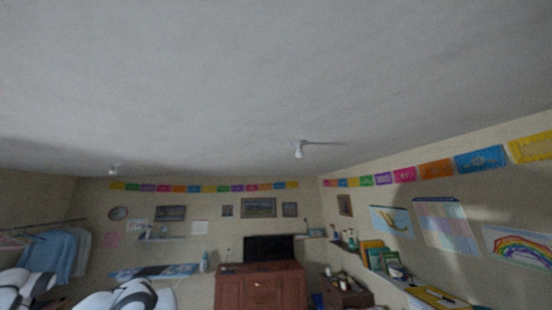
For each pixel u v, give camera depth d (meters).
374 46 0.391
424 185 1.197
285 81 0.506
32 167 1.801
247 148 1.207
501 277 0.830
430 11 0.318
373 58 0.425
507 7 0.313
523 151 0.768
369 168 1.741
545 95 0.600
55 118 0.717
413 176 1.251
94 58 0.413
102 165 1.749
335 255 2.389
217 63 0.434
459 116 0.754
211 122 0.777
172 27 0.340
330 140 1.058
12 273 0.616
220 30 0.348
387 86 0.537
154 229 2.485
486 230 0.883
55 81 0.491
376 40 0.376
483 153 0.887
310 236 2.560
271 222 2.687
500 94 0.590
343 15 0.323
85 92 0.544
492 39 0.378
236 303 1.987
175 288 2.288
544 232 0.712
